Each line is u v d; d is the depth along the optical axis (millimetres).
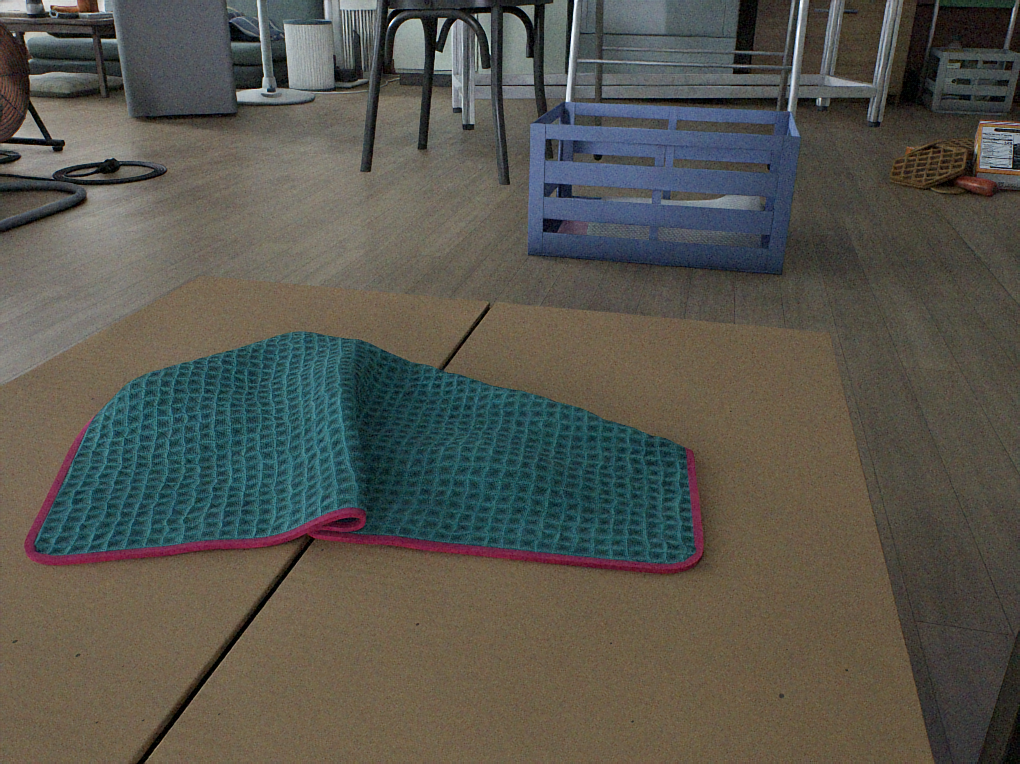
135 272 1568
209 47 3133
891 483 944
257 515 430
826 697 329
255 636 356
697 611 373
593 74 3433
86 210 1967
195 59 3132
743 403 557
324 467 449
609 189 2228
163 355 614
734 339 655
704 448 503
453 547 408
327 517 411
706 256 1619
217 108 3218
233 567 397
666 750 306
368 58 4384
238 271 1581
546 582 390
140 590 381
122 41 3035
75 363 600
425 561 403
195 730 311
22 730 310
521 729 314
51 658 343
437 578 391
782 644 355
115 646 349
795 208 2070
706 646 354
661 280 1565
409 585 387
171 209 1985
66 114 3266
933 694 665
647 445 488
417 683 333
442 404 531
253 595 379
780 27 3765
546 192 1796
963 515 889
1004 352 1282
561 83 3424
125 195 2103
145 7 3018
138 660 342
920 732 315
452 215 1967
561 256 1682
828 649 353
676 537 418
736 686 334
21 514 433
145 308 699
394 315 692
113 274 1557
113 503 438
